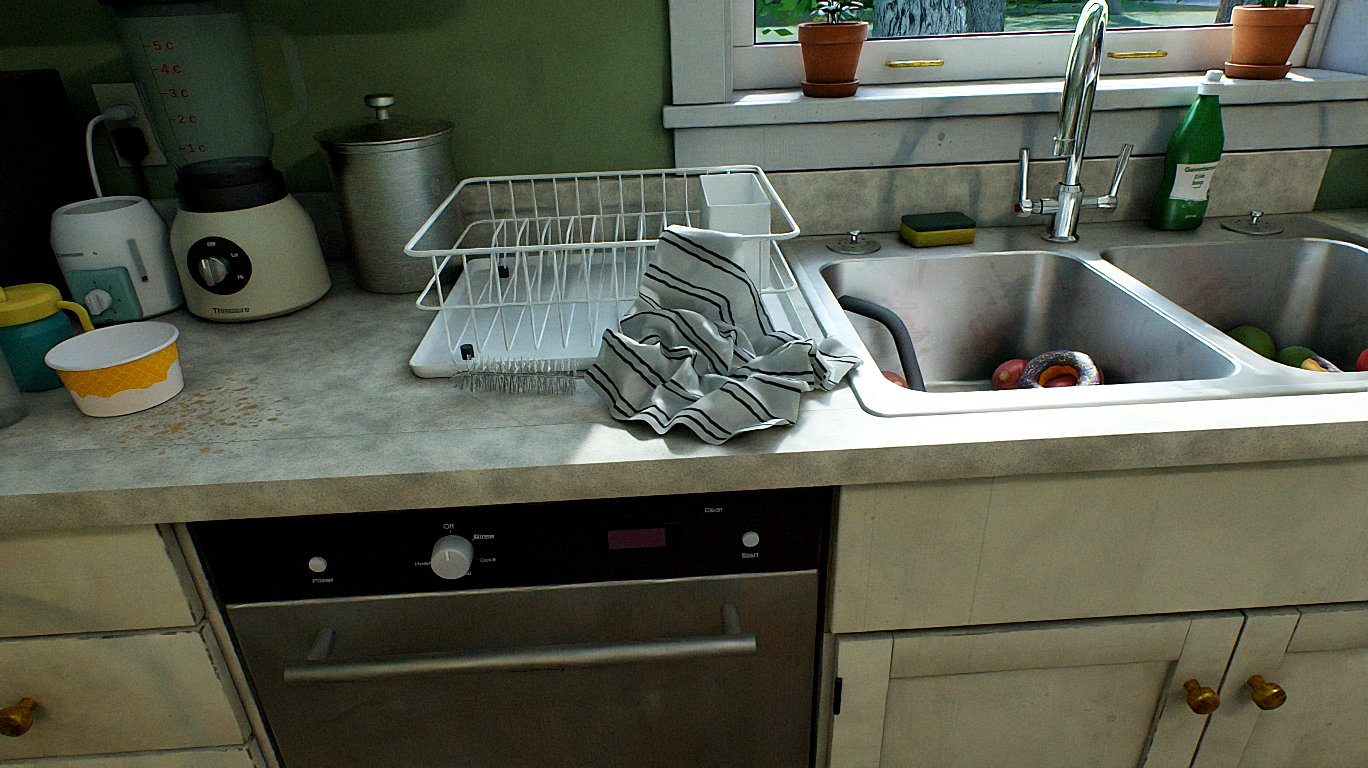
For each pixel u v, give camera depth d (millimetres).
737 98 1220
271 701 857
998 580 818
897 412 755
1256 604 851
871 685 876
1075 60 931
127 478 702
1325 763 988
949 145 1220
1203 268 1187
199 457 730
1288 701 934
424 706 871
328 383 857
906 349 1110
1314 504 794
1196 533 803
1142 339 986
